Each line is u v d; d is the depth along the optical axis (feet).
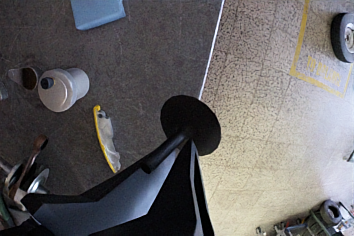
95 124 0.704
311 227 5.615
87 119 0.729
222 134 4.096
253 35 3.283
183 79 0.692
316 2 2.943
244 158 4.423
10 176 0.557
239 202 5.128
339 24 2.833
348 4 2.858
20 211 0.938
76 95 0.550
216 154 4.301
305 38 3.307
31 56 0.603
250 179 4.752
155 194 0.270
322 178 5.274
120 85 0.685
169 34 0.625
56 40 0.594
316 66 3.576
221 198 4.962
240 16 3.130
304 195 5.515
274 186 5.010
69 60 0.630
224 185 4.747
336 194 6.095
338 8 2.947
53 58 0.620
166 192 0.172
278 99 3.853
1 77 0.616
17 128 0.723
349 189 6.263
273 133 4.201
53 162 0.808
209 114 0.286
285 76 3.646
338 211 5.265
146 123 0.752
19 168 0.624
